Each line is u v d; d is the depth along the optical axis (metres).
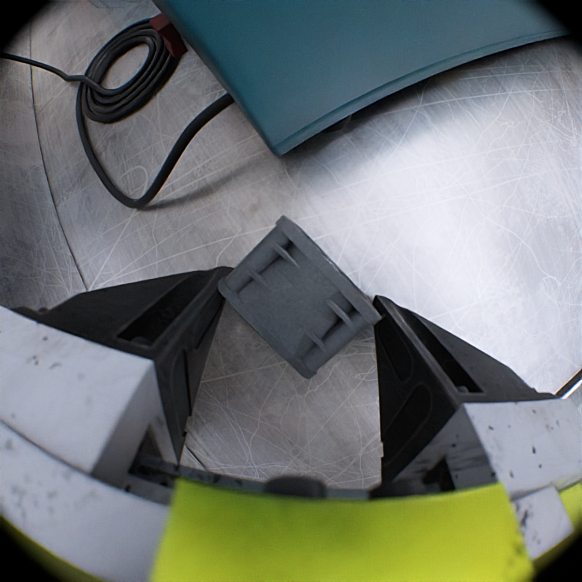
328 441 0.122
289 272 0.073
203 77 0.105
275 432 0.126
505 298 0.101
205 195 0.113
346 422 0.120
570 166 0.084
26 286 0.091
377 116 0.098
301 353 0.077
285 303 0.074
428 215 0.102
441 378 0.050
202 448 0.135
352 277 0.110
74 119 0.118
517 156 0.090
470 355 0.063
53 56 0.114
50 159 0.124
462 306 0.105
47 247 0.112
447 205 0.100
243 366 0.122
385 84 0.078
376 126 0.099
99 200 0.122
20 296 0.086
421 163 0.099
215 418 0.129
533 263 0.096
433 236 0.102
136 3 0.100
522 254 0.097
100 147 0.118
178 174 0.114
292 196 0.108
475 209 0.098
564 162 0.084
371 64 0.061
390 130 0.098
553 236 0.092
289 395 0.121
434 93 0.092
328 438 0.122
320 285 0.072
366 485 0.124
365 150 0.101
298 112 0.072
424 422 0.050
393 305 0.091
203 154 0.111
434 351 0.069
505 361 0.104
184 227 0.117
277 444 0.127
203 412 0.130
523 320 0.101
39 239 0.108
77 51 0.110
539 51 0.073
